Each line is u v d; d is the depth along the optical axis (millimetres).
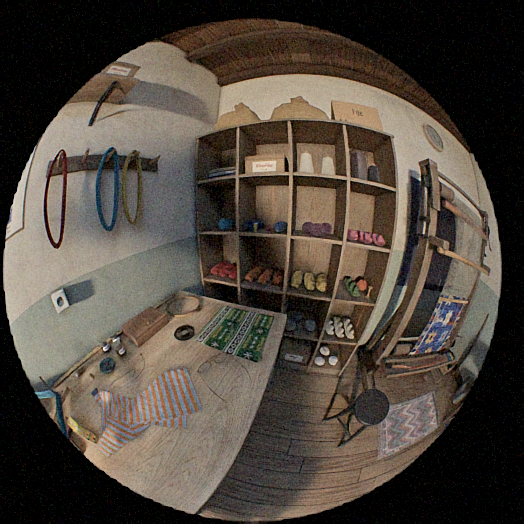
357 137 574
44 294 173
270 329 682
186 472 107
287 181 890
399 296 966
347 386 943
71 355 256
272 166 758
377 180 626
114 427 144
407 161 570
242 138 758
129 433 154
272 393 1003
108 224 472
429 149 357
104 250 475
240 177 819
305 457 438
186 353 526
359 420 414
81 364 284
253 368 483
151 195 669
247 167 805
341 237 782
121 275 581
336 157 799
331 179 684
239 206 894
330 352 1256
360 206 894
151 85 274
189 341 590
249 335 643
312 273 1203
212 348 566
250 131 750
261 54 336
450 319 439
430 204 410
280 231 919
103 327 470
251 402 357
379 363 851
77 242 334
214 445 213
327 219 1023
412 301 632
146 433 187
